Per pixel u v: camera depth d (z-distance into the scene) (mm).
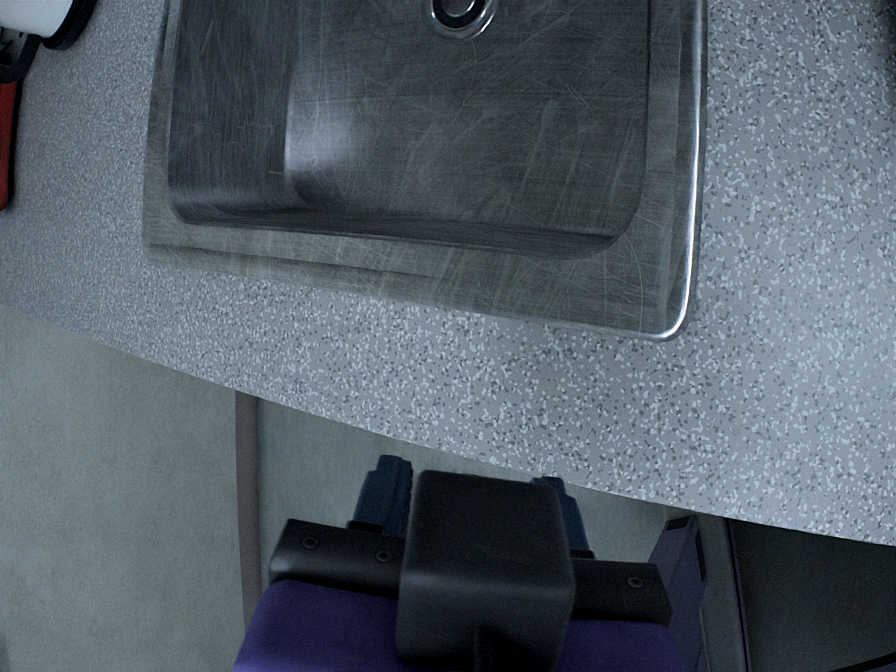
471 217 628
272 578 137
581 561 154
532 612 110
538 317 420
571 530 178
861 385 328
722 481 374
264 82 686
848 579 1102
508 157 605
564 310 411
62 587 1222
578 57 563
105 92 646
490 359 442
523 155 598
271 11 674
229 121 653
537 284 420
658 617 138
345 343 499
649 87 373
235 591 1780
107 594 1348
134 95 616
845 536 336
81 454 1275
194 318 584
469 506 129
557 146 582
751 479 365
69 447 1243
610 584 146
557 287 413
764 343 356
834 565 1117
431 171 645
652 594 143
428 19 630
